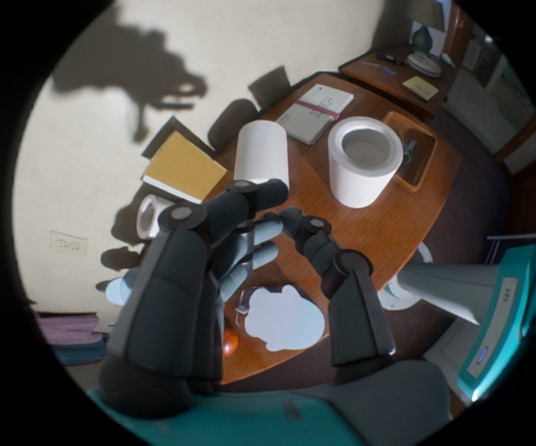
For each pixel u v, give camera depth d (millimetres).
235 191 56
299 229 81
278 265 234
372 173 130
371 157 162
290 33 205
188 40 125
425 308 678
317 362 783
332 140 149
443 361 341
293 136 280
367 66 320
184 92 198
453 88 898
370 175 130
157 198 216
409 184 189
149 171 182
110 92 98
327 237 70
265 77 276
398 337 681
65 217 117
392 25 250
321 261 64
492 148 637
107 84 85
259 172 192
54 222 90
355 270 53
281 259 236
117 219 243
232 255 60
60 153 69
